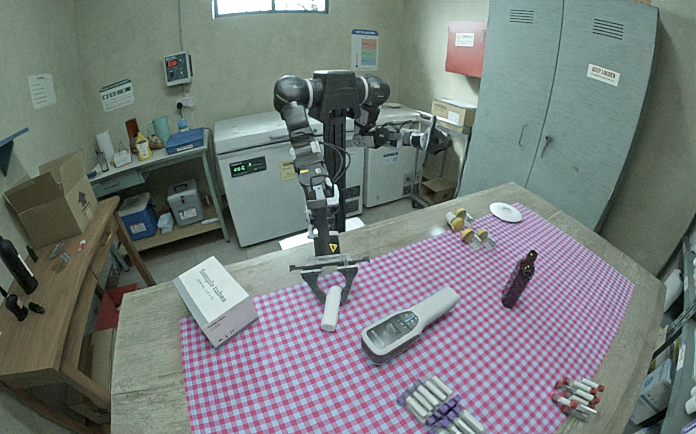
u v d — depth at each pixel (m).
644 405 0.363
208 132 1.832
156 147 1.491
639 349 0.371
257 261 0.658
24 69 0.464
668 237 0.806
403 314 0.472
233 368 0.408
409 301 0.567
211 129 1.945
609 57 0.648
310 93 0.725
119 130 1.493
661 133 0.743
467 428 0.298
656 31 0.417
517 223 0.837
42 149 0.728
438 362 0.439
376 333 0.437
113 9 0.978
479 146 1.473
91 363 0.612
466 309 0.544
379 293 0.586
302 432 0.325
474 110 1.606
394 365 0.437
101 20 0.965
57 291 0.470
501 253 0.704
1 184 0.415
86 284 0.612
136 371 0.352
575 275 0.613
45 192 0.550
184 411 0.316
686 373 0.225
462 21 1.464
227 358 0.423
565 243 0.741
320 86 0.735
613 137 0.762
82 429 0.448
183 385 0.357
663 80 0.634
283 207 1.854
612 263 0.645
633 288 0.539
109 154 1.431
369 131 0.994
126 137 1.556
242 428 0.315
